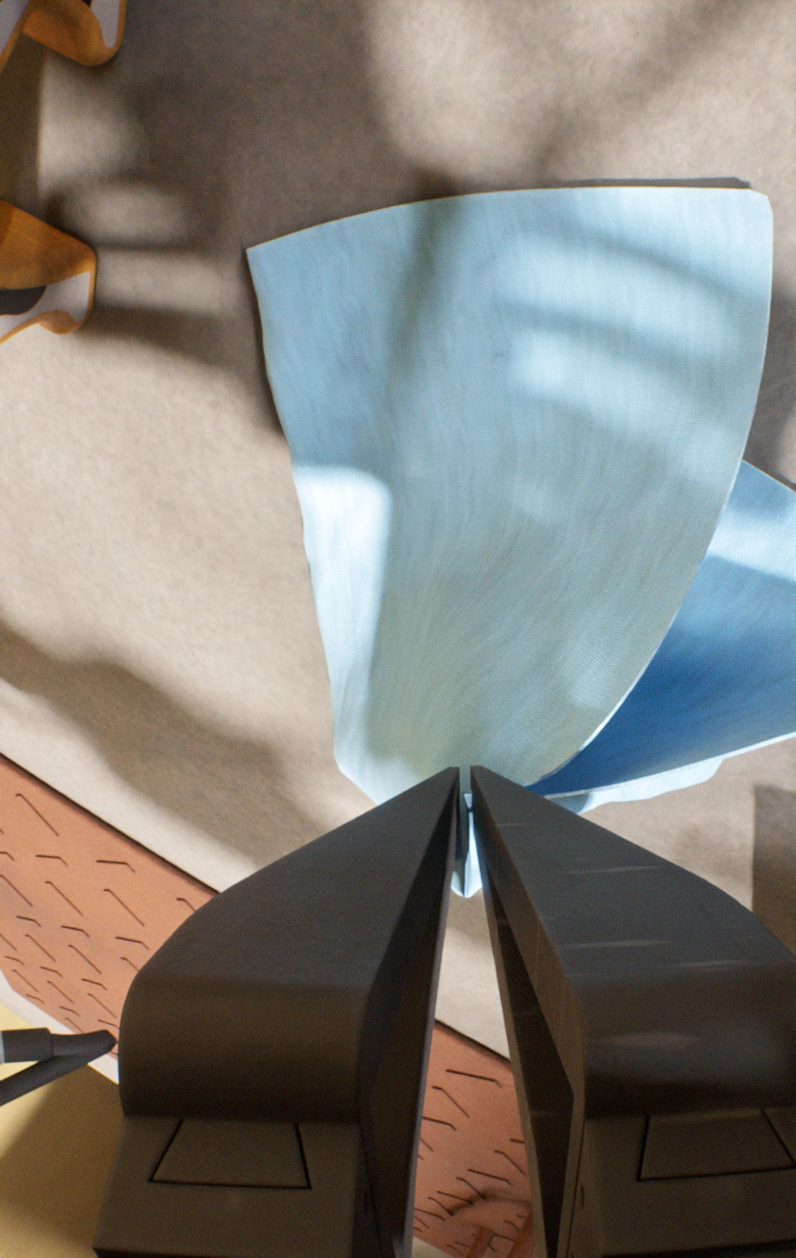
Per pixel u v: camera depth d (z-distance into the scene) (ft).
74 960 2.079
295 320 0.565
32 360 0.732
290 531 0.766
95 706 1.145
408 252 0.516
